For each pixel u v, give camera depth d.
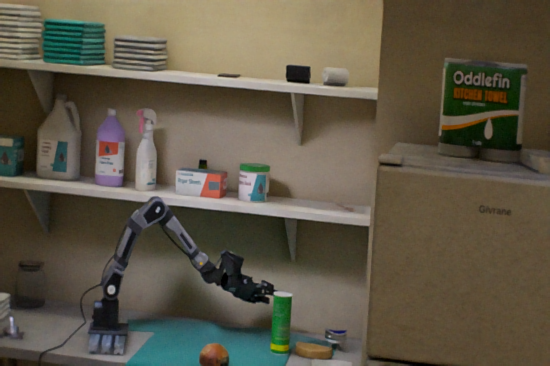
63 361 3.873
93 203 4.511
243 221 4.401
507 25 3.419
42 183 4.239
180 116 4.412
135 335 4.161
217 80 4.064
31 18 4.355
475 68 3.131
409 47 3.480
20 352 3.901
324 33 4.278
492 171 2.891
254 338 4.232
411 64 3.483
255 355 4.017
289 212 4.057
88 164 4.501
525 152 3.048
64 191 4.212
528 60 3.416
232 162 4.389
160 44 4.231
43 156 4.357
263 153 4.363
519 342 2.849
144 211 4.006
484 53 3.439
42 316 4.320
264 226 4.387
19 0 4.496
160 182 4.451
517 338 2.849
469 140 3.152
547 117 3.420
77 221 4.531
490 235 2.839
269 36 4.318
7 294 4.298
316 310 4.377
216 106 4.382
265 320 4.419
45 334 4.086
